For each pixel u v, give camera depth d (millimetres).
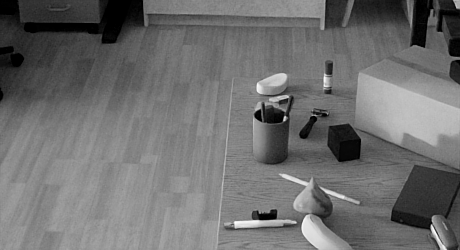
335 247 1750
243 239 1821
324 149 2127
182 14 4657
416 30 2520
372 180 2012
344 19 4643
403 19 4764
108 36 4477
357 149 2076
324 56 4359
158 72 4201
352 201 1931
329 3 4950
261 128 2031
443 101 2016
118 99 3969
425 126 2067
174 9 4593
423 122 2067
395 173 2037
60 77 4154
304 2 4548
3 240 3073
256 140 2057
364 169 2051
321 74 4190
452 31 1766
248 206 1923
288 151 2119
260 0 4553
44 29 4631
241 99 2342
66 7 4465
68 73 4190
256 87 2401
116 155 3562
